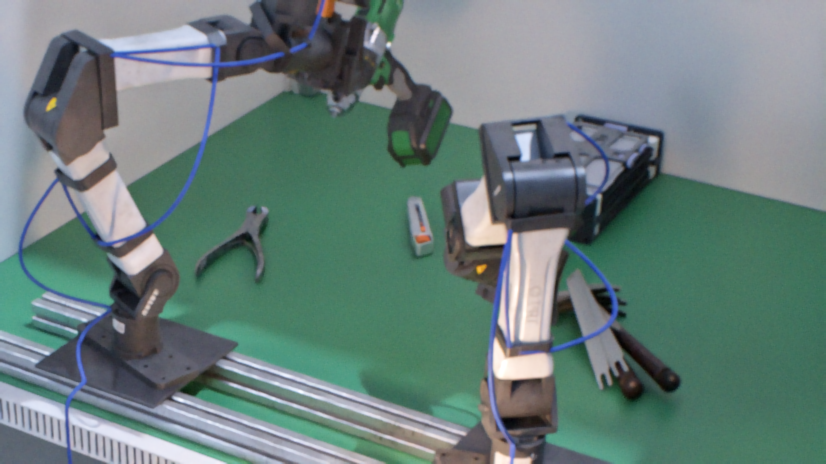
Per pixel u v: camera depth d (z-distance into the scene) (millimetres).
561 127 2074
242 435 2366
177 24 3056
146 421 2458
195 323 2687
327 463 2304
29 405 2518
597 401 2482
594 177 2878
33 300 2758
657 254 2826
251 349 2621
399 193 3026
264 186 3062
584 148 2955
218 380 2524
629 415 2451
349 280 2783
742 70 2901
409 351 2604
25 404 2520
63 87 2249
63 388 2523
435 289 2753
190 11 3075
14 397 2536
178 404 2427
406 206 2986
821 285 2731
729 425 2424
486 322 2667
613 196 2897
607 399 2485
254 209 2942
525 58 3112
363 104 3334
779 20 2830
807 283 2737
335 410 2425
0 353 2565
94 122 2269
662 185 3025
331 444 2412
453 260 2325
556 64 3083
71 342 2557
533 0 3054
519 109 3163
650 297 2715
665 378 2460
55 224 2948
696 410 2456
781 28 2834
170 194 3047
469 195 2347
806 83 2851
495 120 3201
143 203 3021
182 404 2438
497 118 3197
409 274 2794
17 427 2550
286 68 2393
